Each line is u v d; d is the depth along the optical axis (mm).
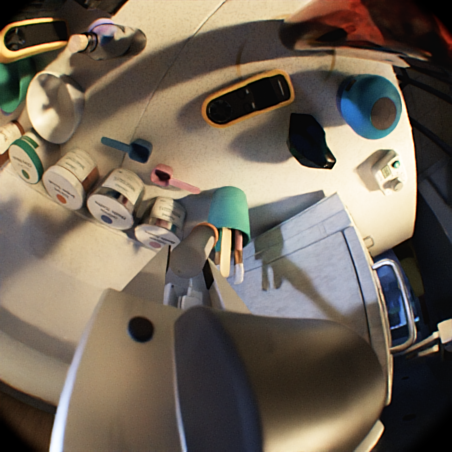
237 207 259
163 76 152
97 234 302
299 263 267
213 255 476
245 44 120
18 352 68
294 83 150
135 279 76
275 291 279
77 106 131
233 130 211
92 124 191
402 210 288
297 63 129
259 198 309
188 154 244
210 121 183
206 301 407
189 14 89
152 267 93
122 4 61
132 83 153
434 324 1019
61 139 161
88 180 241
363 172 234
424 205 940
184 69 145
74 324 196
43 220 223
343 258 207
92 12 56
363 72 113
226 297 100
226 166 259
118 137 215
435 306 1019
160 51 124
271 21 93
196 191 275
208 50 127
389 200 272
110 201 228
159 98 174
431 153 748
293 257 282
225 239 241
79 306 218
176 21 95
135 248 350
